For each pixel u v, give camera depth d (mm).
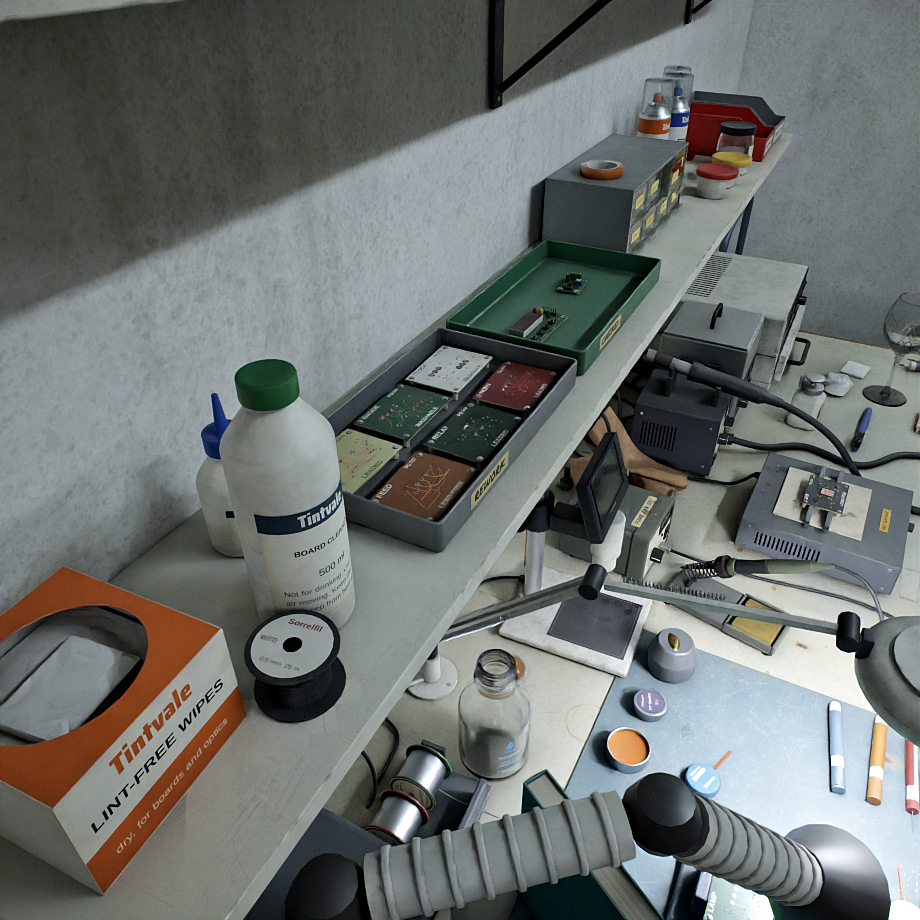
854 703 991
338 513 475
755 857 555
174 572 568
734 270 1718
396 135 740
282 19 568
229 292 596
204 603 542
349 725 461
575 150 1181
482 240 974
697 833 509
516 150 991
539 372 778
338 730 458
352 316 757
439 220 861
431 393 745
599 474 915
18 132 418
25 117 419
